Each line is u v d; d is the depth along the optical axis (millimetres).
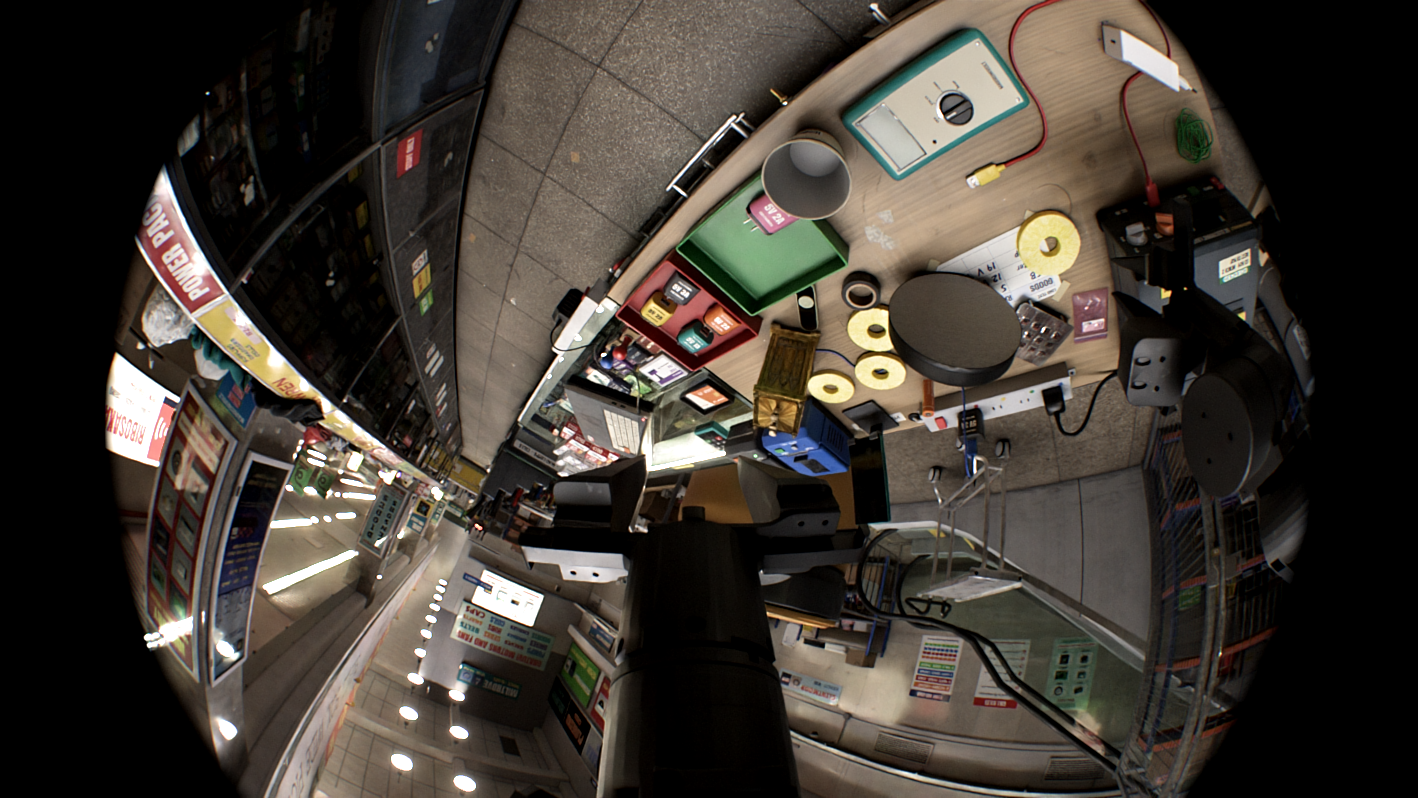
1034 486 2091
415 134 726
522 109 1009
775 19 605
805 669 5067
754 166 332
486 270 2009
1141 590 1011
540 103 983
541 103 983
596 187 1328
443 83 661
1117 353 297
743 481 231
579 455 1324
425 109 687
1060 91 121
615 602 10961
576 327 715
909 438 2183
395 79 454
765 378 483
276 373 715
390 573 8278
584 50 776
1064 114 137
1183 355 78
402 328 1727
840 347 529
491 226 1652
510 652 10256
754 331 514
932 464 2345
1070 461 1699
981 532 2304
